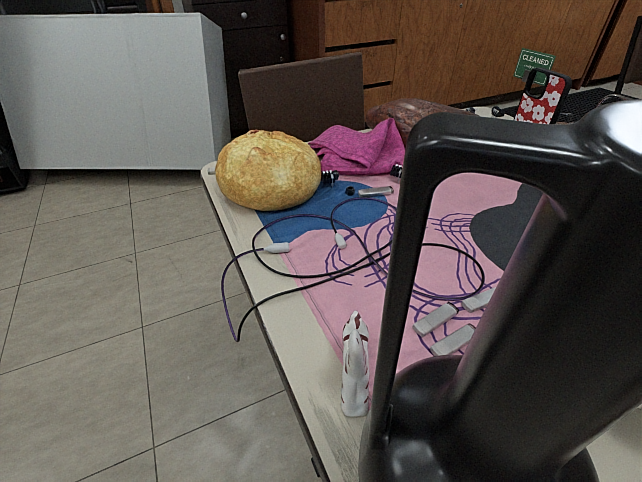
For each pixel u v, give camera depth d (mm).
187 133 1936
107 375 1176
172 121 1917
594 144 87
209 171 677
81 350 1250
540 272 108
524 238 119
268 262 492
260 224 558
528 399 129
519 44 2721
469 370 160
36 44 1813
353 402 323
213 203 608
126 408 1091
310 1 2023
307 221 561
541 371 119
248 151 553
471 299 424
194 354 1231
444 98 2717
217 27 1990
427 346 385
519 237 523
